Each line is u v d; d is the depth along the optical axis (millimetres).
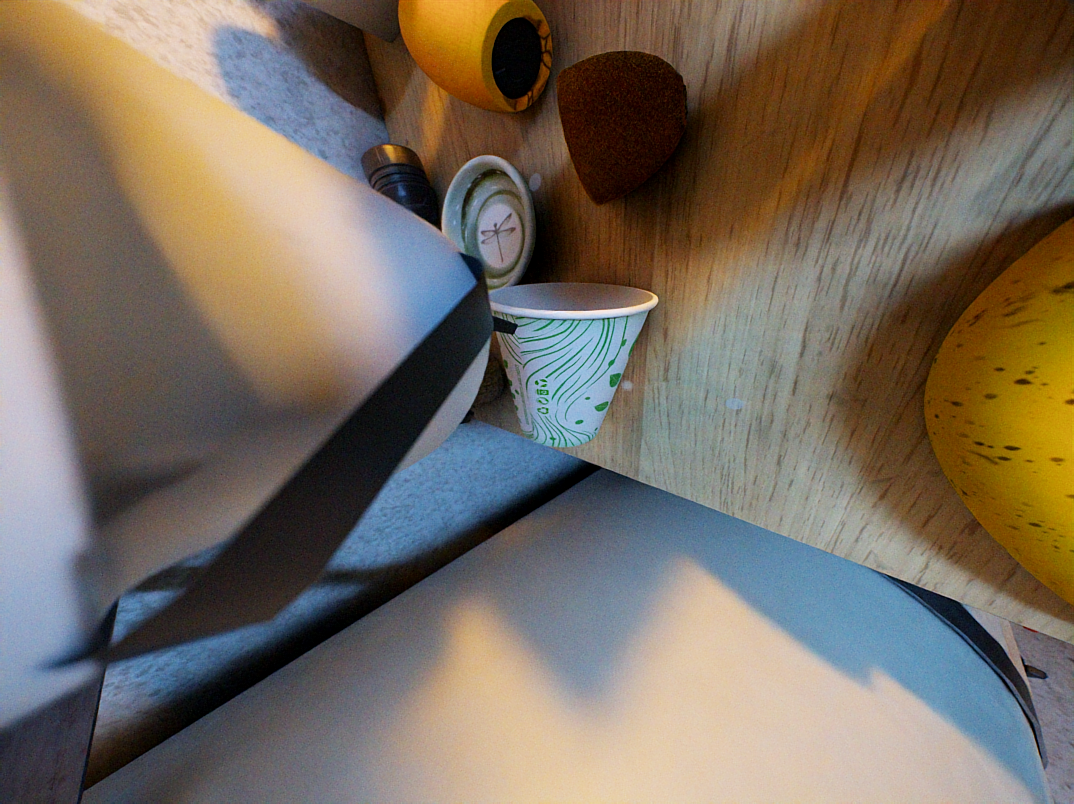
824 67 92
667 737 146
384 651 203
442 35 129
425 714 158
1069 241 65
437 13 126
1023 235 80
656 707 155
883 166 91
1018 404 72
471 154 202
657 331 160
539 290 174
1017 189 78
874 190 94
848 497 130
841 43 88
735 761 140
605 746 142
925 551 119
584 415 165
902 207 92
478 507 460
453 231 221
